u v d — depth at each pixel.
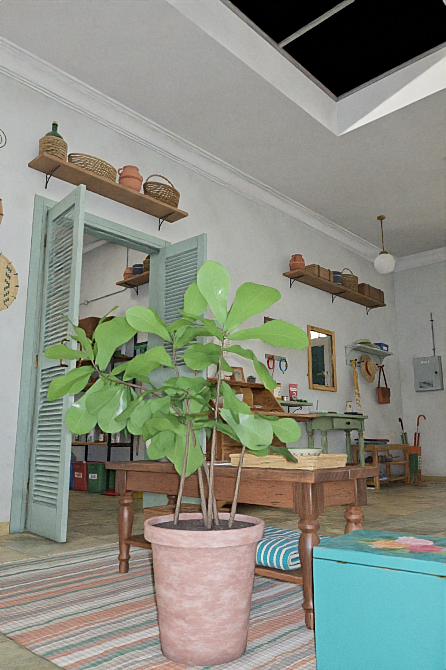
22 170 3.491
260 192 5.359
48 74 3.636
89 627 1.551
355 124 4.335
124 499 2.220
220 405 4.293
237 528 1.424
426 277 7.287
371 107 4.249
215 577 1.306
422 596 1.105
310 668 1.277
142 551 2.594
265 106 4.044
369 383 6.660
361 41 3.844
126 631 1.522
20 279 3.375
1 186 3.366
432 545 1.271
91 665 1.290
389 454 6.649
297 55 3.984
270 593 1.895
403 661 1.107
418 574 1.117
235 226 5.084
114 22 3.226
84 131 3.909
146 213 4.254
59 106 3.776
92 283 6.796
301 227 5.969
